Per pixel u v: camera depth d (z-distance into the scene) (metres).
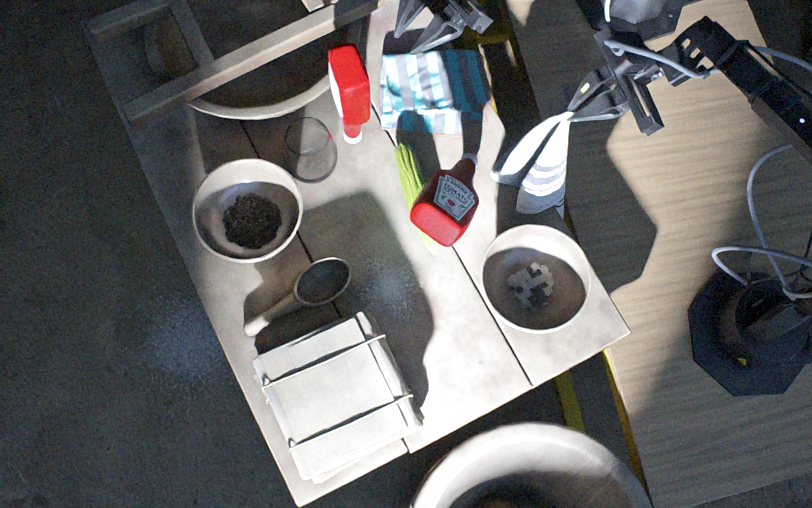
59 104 1.886
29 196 1.804
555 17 1.410
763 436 1.181
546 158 1.104
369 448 1.010
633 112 0.986
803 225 1.301
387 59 1.260
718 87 1.380
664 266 1.264
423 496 1.098
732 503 1.653
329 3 1.235
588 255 1.264
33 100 1.887
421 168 1.217
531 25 1.402
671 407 1.190
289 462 1.065
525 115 1.933
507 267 1.153
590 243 1.271
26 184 1.814
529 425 1.137
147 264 1.765
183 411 1.663
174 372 1.689
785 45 2.049
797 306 1.034
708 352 1.211
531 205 1.166
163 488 1.609
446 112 1.247
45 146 1.848
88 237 1.779
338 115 1.240
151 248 1.778
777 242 1.288
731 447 1.173
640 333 1.226
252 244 1.146
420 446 1.083
